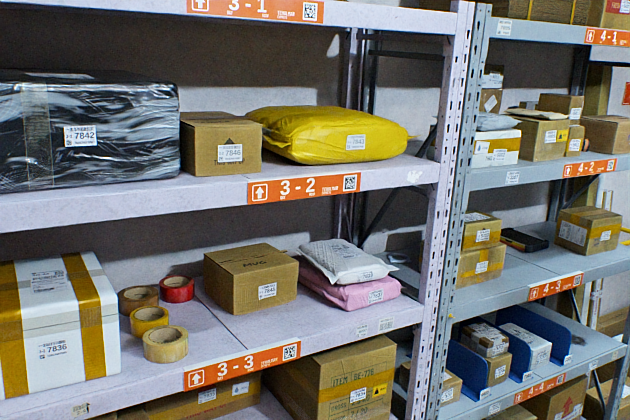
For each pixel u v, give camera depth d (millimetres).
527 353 2279
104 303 1276
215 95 1790
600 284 3157
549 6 1836
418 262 2252
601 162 2111
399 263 2231
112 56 1595
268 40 1837
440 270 1784
